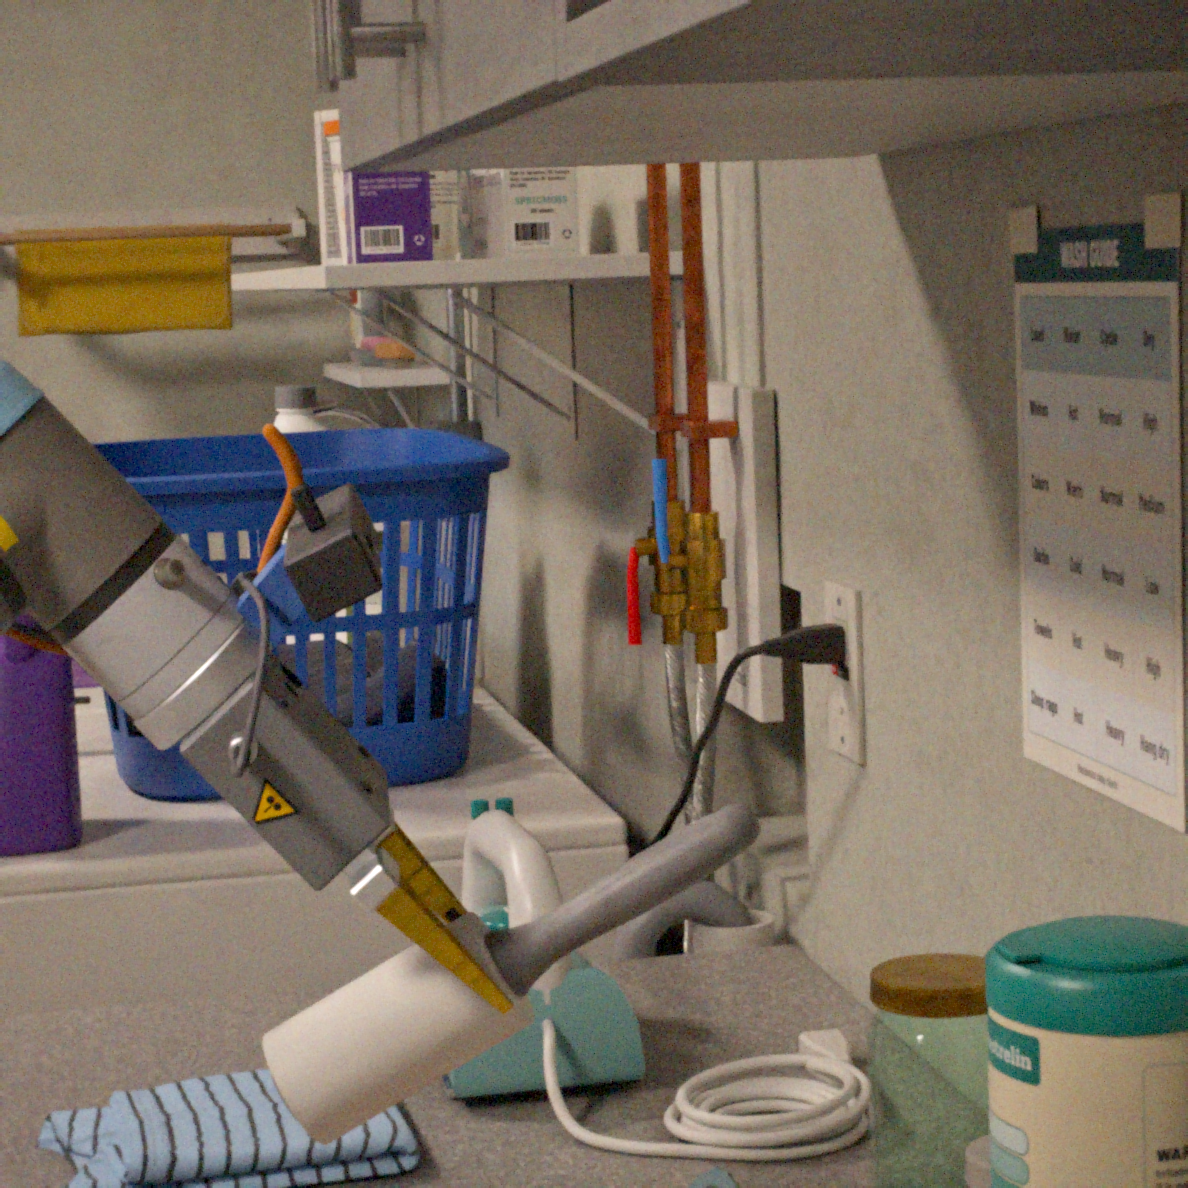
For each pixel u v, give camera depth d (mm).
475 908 1723
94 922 1908
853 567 1735
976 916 1535
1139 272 1242
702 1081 1516
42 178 3832
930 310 1550
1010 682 1455
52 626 1025
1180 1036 1028
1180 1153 1033
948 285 1516
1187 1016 1027
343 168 1555
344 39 1177
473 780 2150
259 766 1020
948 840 1577
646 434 2331
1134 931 1078
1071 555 1349
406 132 1271
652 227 2028
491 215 2170
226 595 1039
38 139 3825
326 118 2704
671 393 2044
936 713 1584
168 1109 1489
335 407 3627
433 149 1327
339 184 2405
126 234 3526
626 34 778
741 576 1952
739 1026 1691
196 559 1039
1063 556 1360
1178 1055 1028
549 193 2128
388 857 1039
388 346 3490
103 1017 1771
